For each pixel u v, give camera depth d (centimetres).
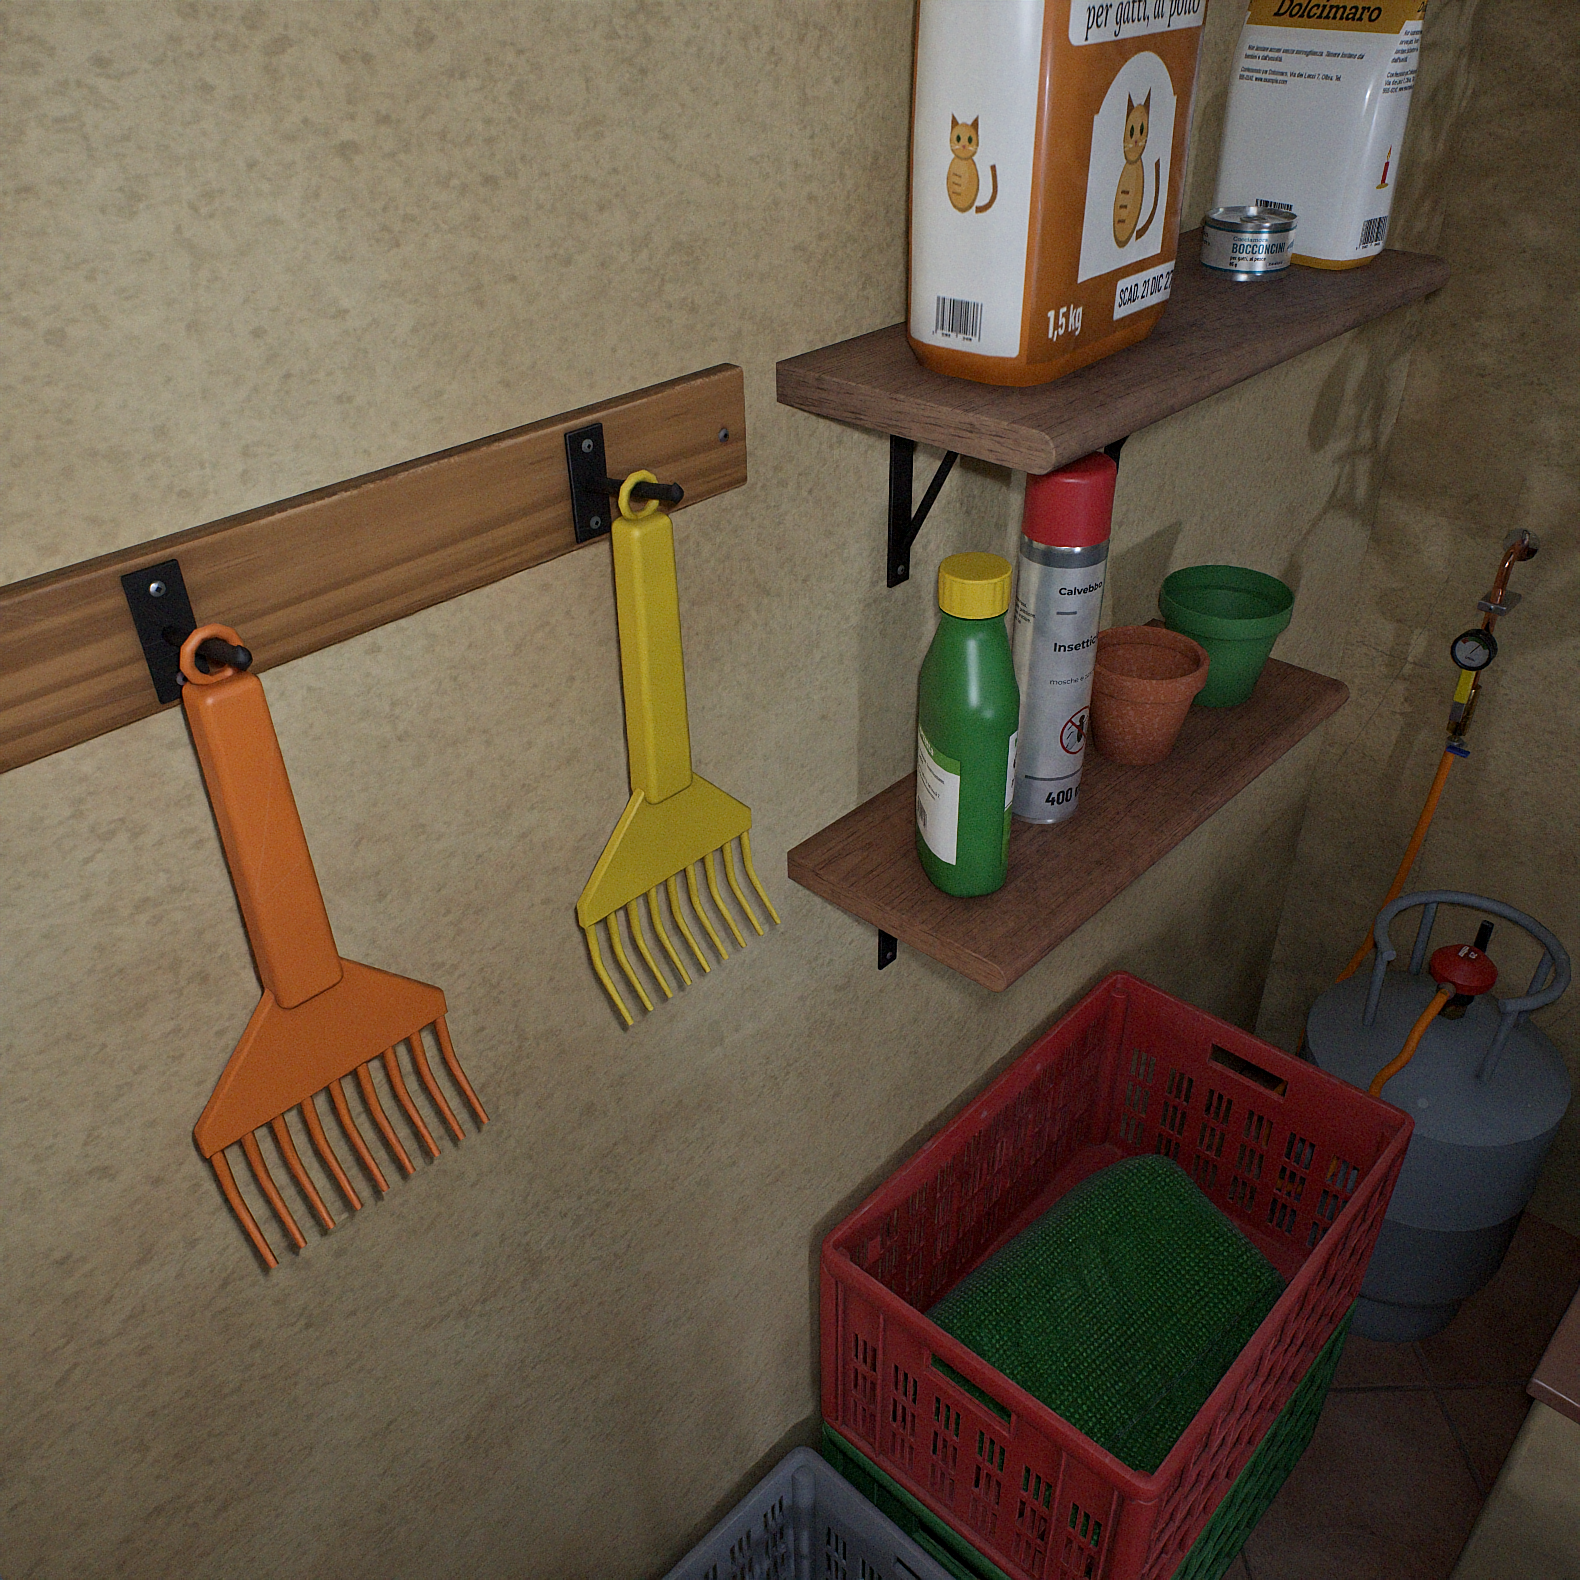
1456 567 163.8
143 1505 77.5
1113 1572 112.9
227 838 58.8
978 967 90.9
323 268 58.5
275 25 53.4
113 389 54.0
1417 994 165.0
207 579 58.2
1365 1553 155.2
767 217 76.1
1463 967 156.0
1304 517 150.7
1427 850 182.0
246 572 59.3
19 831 57.9
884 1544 132.3
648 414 72.9
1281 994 209.2
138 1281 71.4
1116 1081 162.6
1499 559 160.0
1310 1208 149.9
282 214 56.4
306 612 62.2
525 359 67.8
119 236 52.1
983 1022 137.7
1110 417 72.9
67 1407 71.0
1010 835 95.3
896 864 99.2
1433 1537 156.6
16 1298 66.3
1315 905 198.0
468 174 61.8
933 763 91.3
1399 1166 138.0
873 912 96.4
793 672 93.2
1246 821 174.4
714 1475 130.9
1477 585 163.0
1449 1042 158.5
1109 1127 167.0
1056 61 66.7
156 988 65.6
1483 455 156.4
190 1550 81.7
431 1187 85.5
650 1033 96.6
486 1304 94.2
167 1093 68.3
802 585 90.4
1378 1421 168.5
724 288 75.7
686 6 67.0
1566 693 161.0
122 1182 68.3
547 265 66.7
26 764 57.0
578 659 78.0
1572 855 168.7
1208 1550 137.1
